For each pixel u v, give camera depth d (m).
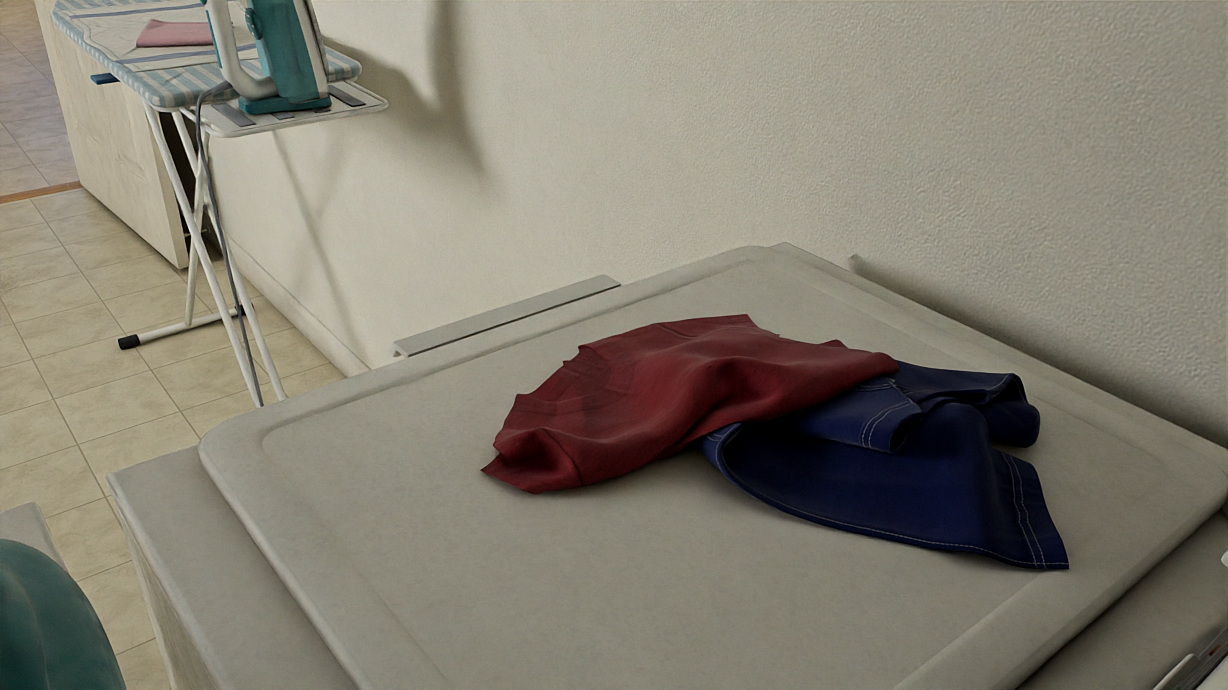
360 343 2.356
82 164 3.376
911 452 0.652
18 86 4.530
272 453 0.675
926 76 0.929
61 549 1.910
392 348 0.813
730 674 0.523
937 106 0.930
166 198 2.820
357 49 1.881
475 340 0.813
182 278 2.910
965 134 0.916
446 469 0.666
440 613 0.554
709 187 1.217
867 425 0.650
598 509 0.635
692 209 1.255
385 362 2.265
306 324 2.601
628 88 1.281
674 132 1.237
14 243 3.085
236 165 2.705
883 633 0.550
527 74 1.454
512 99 1.506
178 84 1.573
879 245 1.036
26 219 3.245
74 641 0.281
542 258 1.579
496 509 0.632
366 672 0.515
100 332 2.627
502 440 0.669
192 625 0.566
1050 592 0.579
